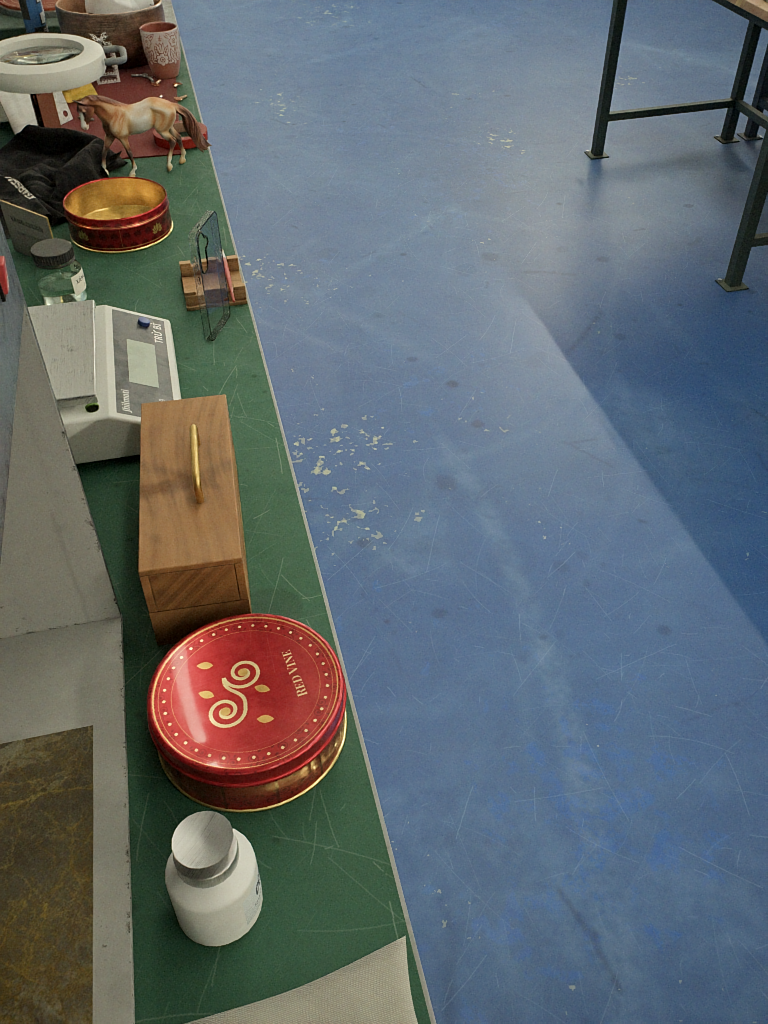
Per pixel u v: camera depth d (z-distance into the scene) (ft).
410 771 5.828
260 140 13.516
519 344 9.456
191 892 2.161
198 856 2.116
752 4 8.966
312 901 2.368
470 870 5.353
